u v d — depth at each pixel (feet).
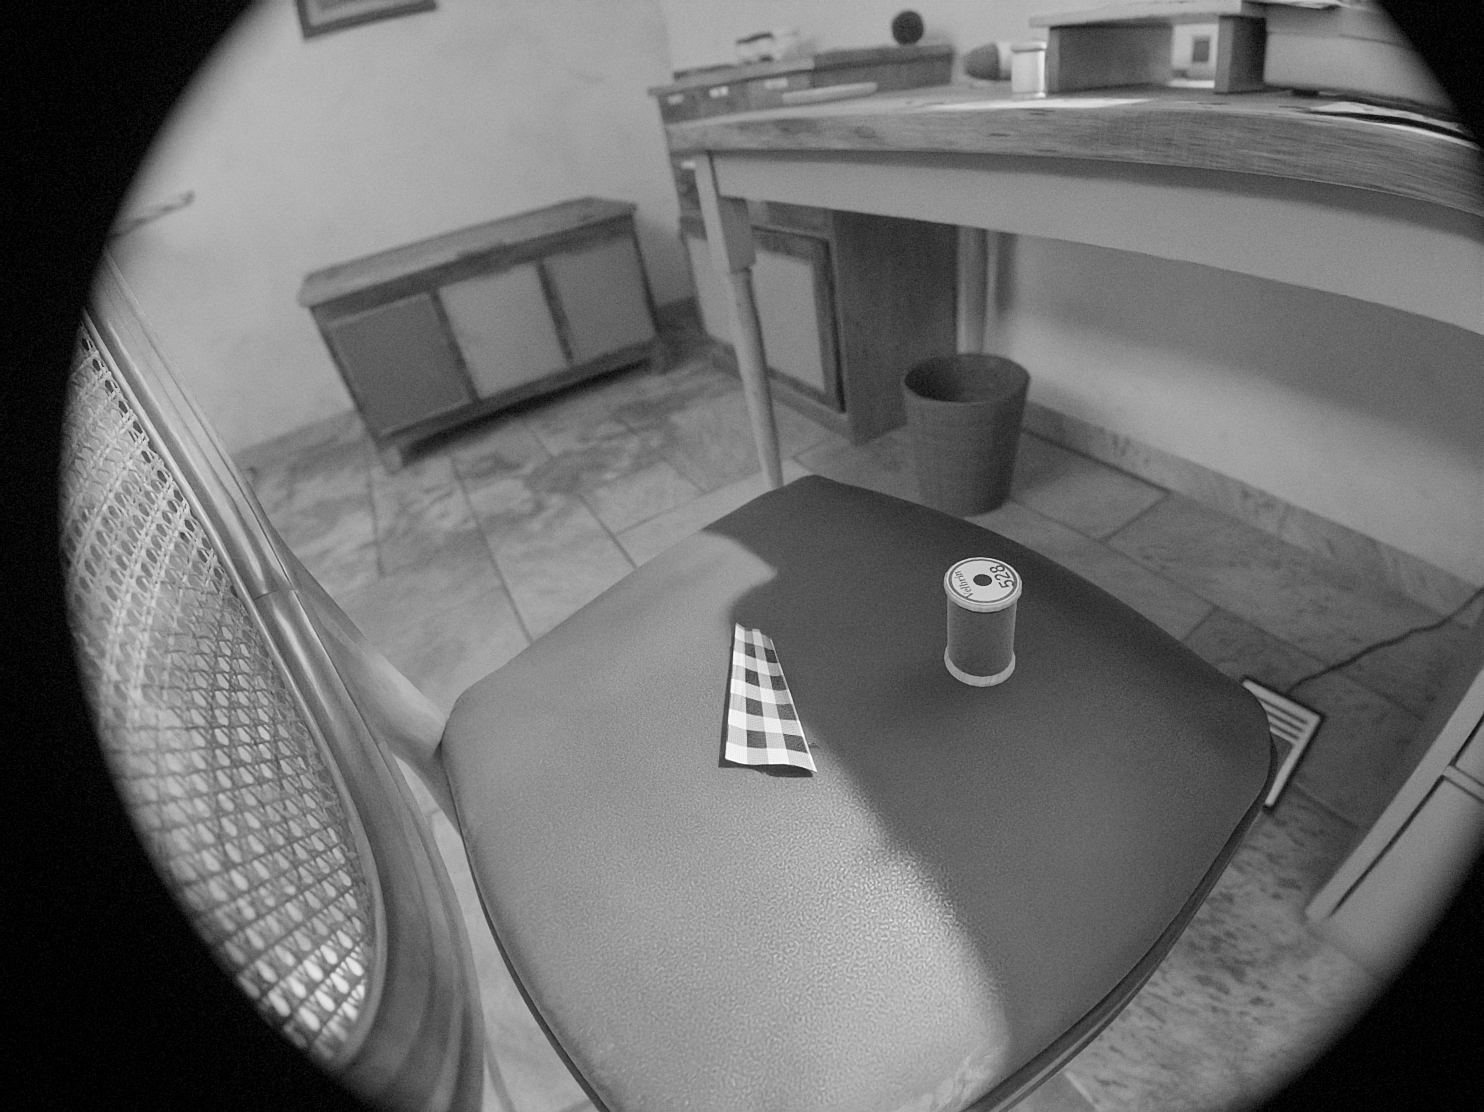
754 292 5.408
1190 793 1.084
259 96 5.255
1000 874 0.997
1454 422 2.750
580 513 4.935
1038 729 1.201
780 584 1.627
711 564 1.745
